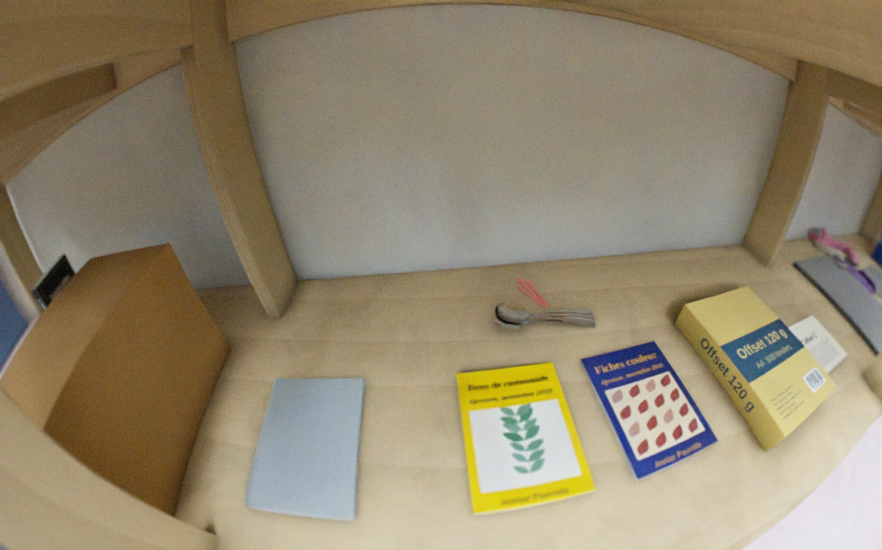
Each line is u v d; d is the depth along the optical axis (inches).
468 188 24.23
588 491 12.14
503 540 10.76
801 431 11.72
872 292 20.01
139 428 9.18
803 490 8.63
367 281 26.01
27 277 15.85
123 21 5.40
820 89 15.00
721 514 9.67
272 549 9.31
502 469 13.47
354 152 21.46
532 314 21.55
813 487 8.42
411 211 24.81
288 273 24.35
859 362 13.92
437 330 21.59
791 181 21.57
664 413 15.05
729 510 9.69
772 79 19.34
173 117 16.81
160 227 21.76
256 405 16.01
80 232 19.35
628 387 16.81
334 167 21.88
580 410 16.23
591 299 23.71
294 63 17.03
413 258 27.40
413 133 21.26
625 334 20.62
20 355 5.12
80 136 14.15
